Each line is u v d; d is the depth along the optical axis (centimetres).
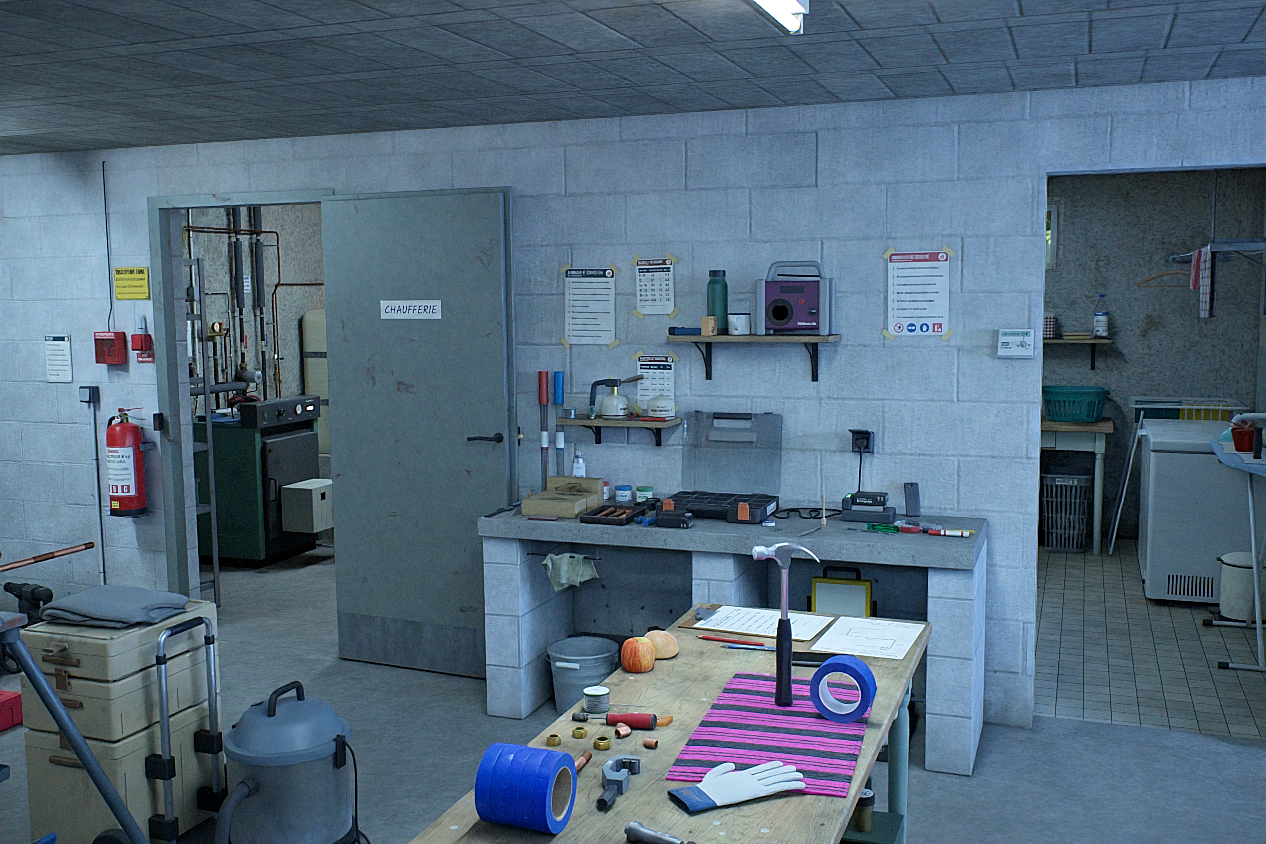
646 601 491.4
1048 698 476.4
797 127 450.0
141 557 580.4
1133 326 754.4
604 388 487.9
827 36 324.4
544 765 183.0
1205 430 635.2
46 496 597.6
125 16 292.1
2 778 267.4
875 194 442.6
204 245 796.7
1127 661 521.8
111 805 285.2
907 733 296.5
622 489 479.4
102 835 329.6
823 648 277.9
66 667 333.6
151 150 553.2
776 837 183.2
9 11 285.7
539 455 501.4
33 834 344.8
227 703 480.7
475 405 492.8
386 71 369.6
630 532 430.4
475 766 414.7
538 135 486.2
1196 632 563.7
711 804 192.8
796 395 460.8
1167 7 294.3
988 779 399.3
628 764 207.6
